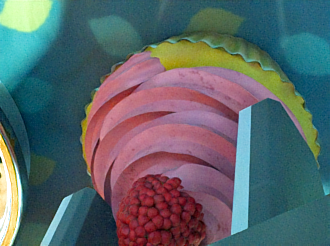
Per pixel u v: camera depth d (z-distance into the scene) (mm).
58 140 214
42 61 203
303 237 73
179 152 143
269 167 112
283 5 185
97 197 154
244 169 117
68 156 216
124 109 158
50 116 211
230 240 80
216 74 158
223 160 144
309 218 75
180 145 144
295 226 75
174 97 152
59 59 202
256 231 79
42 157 218
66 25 197
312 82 193
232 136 147
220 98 150
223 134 146
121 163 152
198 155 142
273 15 186
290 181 112
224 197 140
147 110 152
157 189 134
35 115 212
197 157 142
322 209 75
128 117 154
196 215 136
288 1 184
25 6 197
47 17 197
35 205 226
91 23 196
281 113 134
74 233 140
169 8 190
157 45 170
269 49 190
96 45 198
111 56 199
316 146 169
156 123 152
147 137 147
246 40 190
